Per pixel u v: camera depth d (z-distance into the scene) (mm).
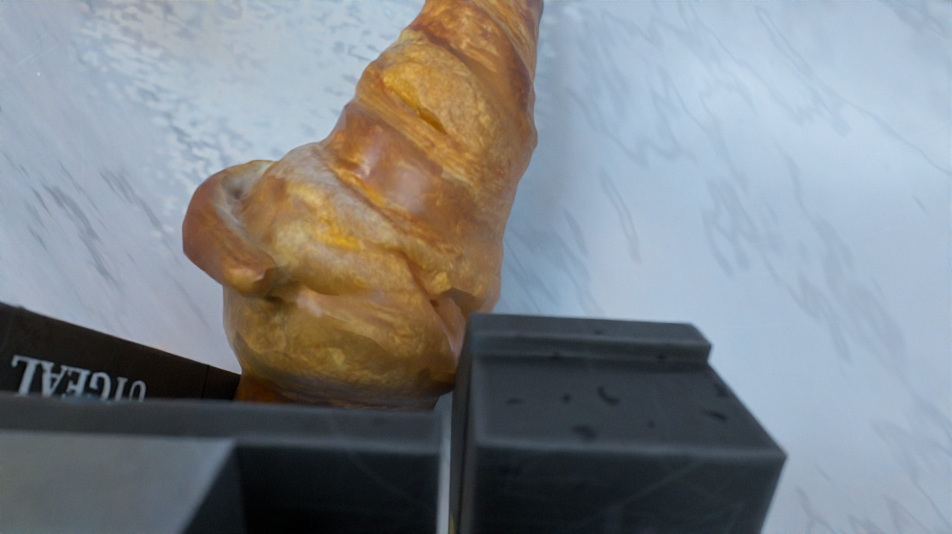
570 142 139
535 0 121
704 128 133
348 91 147
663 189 136
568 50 136
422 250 103
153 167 160
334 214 99
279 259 97
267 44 149
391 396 105
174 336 166
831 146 128
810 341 134
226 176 118
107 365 82
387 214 103
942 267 127
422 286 104
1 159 169
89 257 168
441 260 105
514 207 143
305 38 147
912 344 130
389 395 105
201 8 152
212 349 164
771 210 132
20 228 171
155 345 167
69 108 163
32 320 66
